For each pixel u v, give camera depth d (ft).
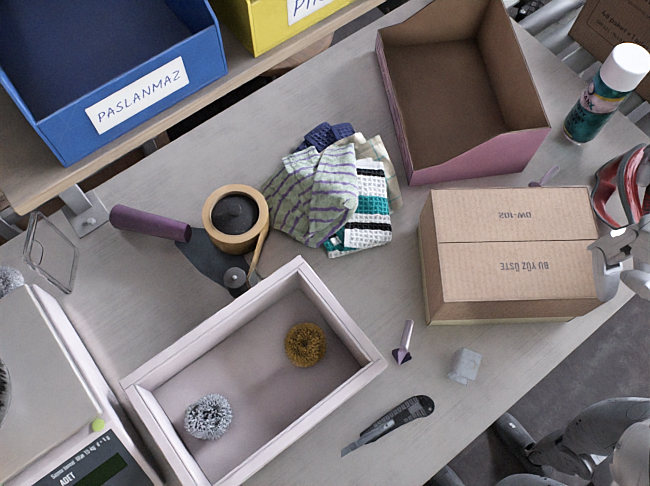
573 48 6.888
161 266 2.836
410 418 2.508
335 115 3.209
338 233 2.853
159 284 2.798
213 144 3.123
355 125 3.183
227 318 2.482
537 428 5.114
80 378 2.281
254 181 3.034
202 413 2.465
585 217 2.482
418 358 2.668
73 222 2.912
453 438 2.526
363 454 2.496
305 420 2.315
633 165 2.834
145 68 1.453
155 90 1.538
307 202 2.819
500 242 2.429
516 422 5.059
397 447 2.509
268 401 2.566
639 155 2.869
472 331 2.722
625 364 5.353
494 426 5.085
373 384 2.618
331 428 2.538
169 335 2.697
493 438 5.076
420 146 3.117
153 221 2.772
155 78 1.502
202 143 3.125
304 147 3.067
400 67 3.334
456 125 3.176
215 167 3.065
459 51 3.389
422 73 3.318
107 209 2.958
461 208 2.491
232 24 1.700
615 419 3.144
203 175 3.045
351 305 2.767
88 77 1.660
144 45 1.710
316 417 2.321
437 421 2.555
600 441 3.344
